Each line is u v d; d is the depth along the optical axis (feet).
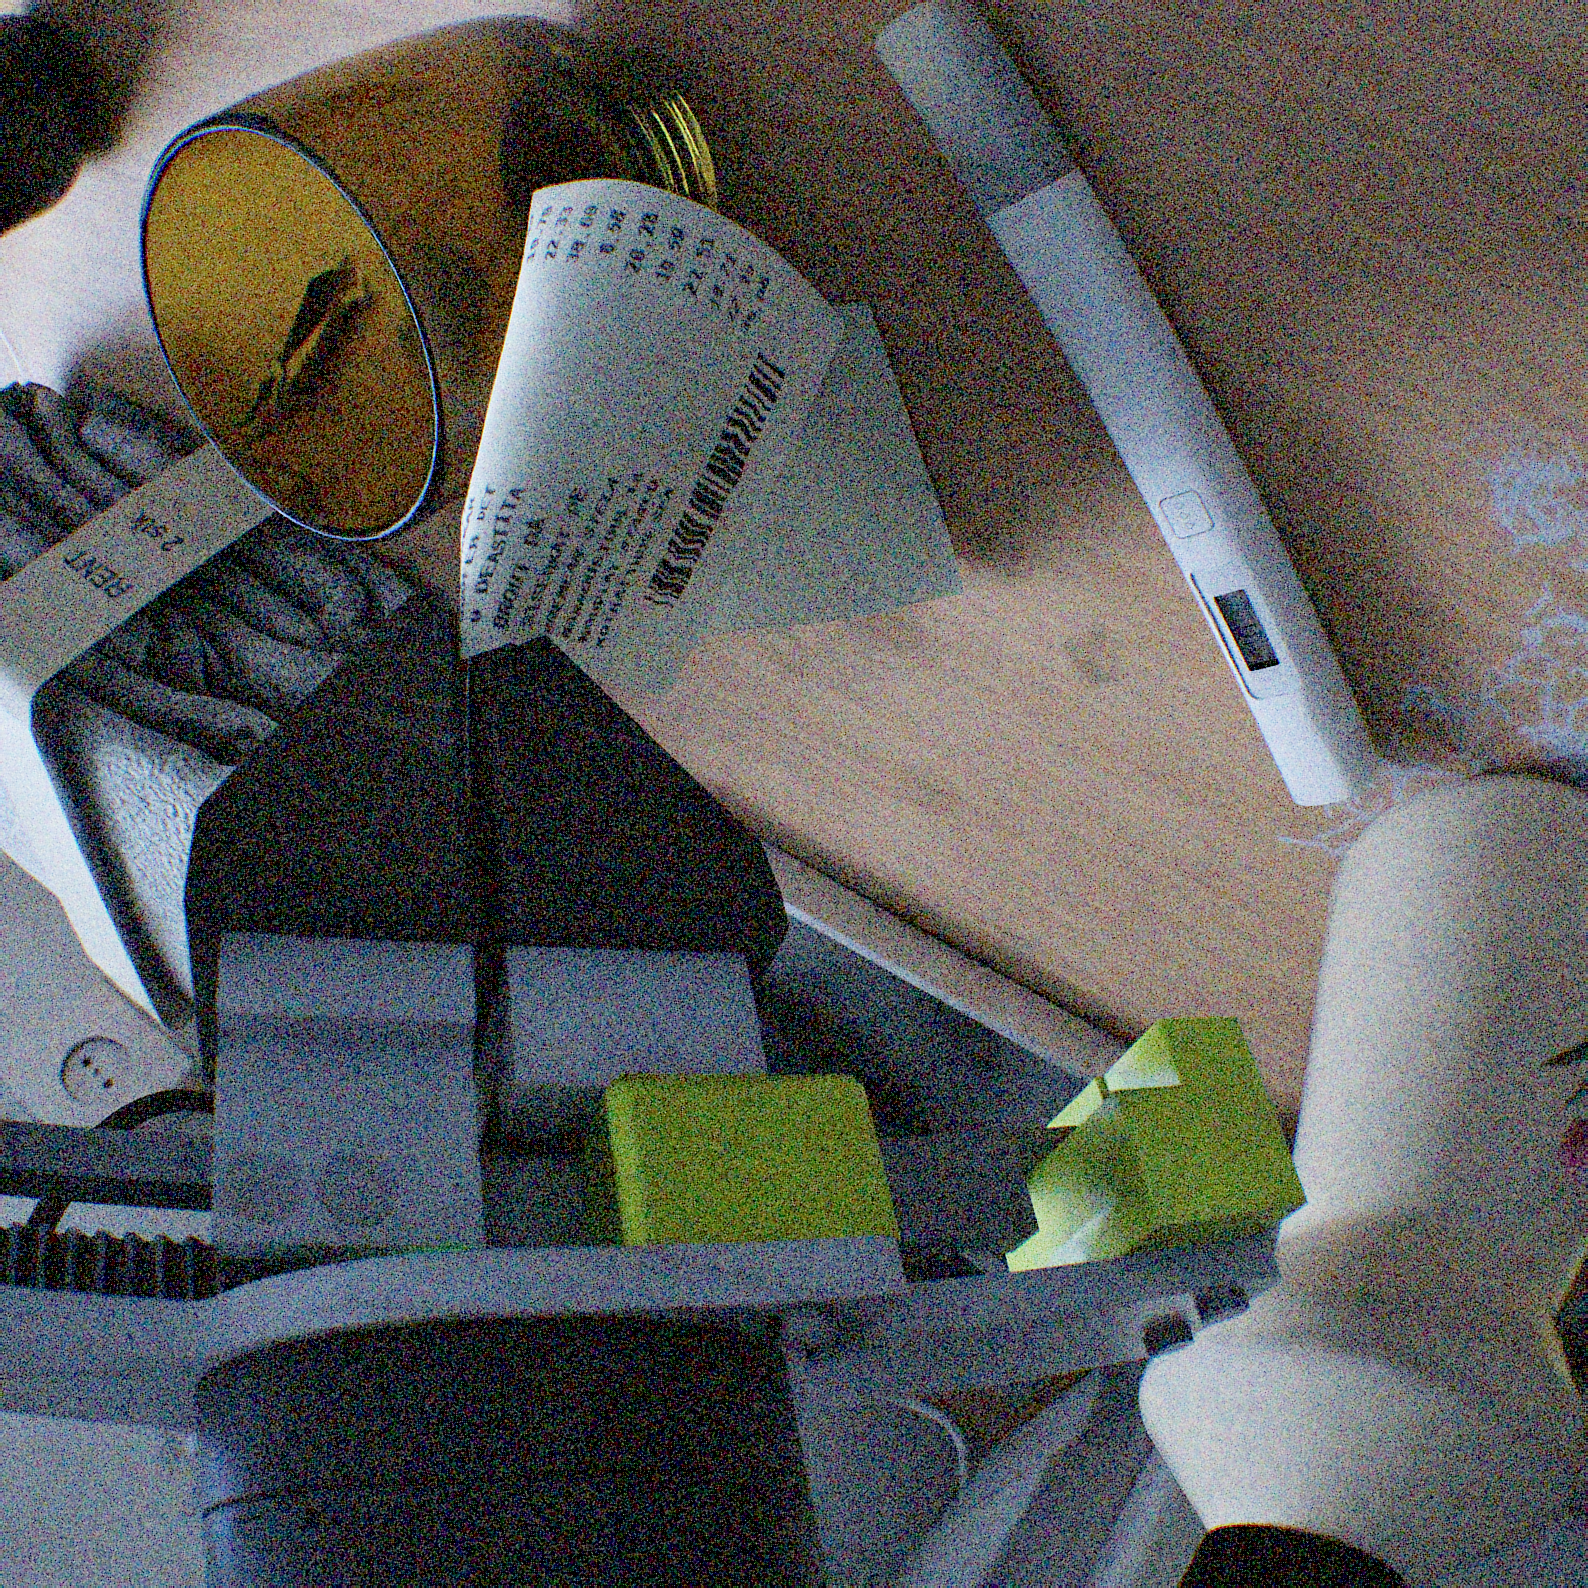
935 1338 0.367
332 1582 0.241
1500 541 0.613
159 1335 0.287
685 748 1.117
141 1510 1.580
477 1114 0.421
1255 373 0.639
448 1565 0.243
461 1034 0.358
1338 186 0.548
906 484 0.809
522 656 0.486
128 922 1.315
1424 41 0.476
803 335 0.574
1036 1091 1.052
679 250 0.495
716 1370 0.305
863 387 0.780
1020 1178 0.405
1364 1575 0.412
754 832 1.138
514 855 0.384
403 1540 0.246
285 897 0.345
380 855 0.368
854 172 0.691
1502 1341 0.424
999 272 0.685
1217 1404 0.478
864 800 1.031
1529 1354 0.422
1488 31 0.454
